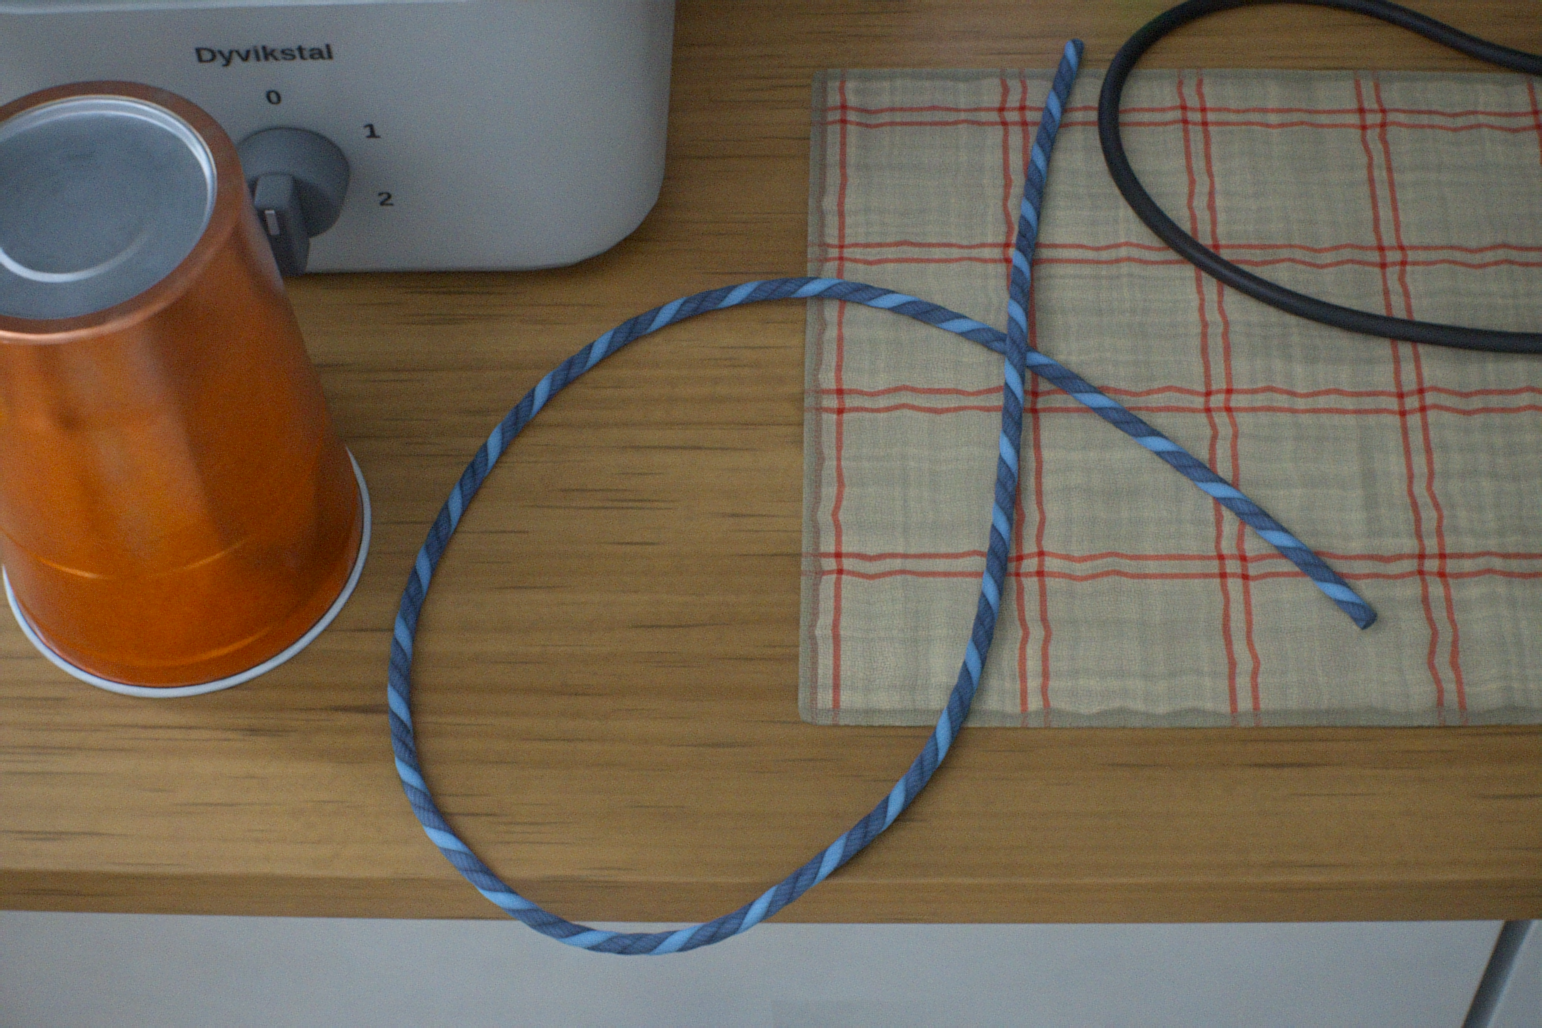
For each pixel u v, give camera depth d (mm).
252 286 594
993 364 702
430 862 634
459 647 665
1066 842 632
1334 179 736
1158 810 635
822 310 716
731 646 663
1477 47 756
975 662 651
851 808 638
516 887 634
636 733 651
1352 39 765
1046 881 627
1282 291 707
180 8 641
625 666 661
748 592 671
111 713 658
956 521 679
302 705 658
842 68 764
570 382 708
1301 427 690
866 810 638
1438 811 632
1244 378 697
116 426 586
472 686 659
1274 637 657
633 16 668
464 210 698
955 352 705
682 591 672
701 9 779
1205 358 701
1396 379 696
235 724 655
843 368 704
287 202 661
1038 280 719
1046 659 657
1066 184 737
